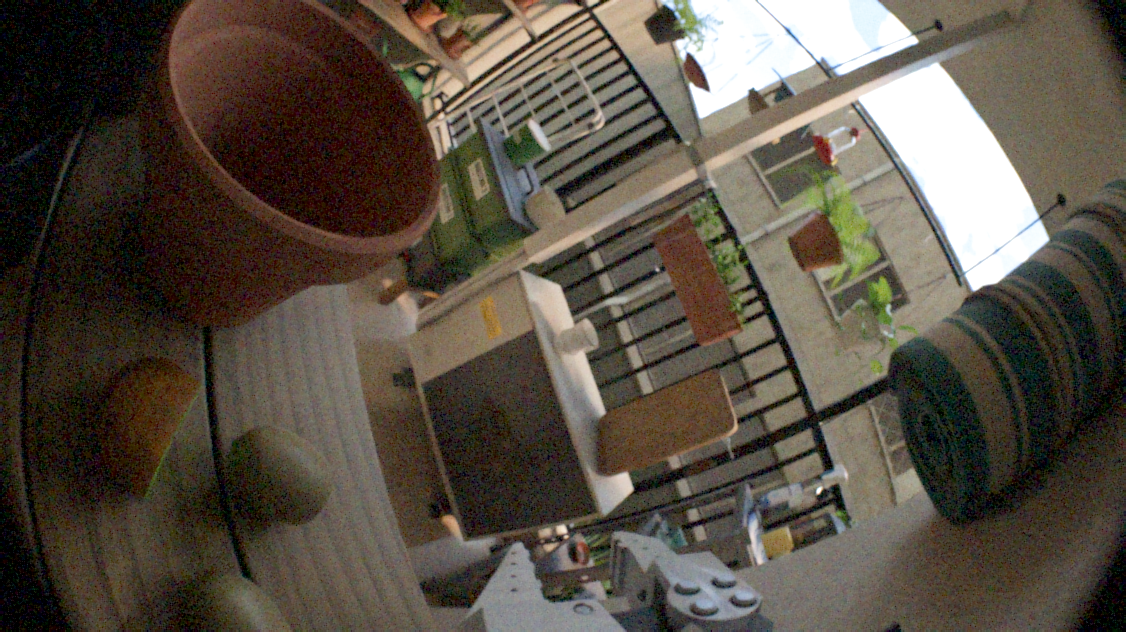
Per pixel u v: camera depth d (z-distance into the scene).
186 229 0.089
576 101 1.659
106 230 0.099
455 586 0.895
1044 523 0.123
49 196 0.054
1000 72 0.718
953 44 0.619
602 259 5.751
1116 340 0.116
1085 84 0.319
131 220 0.114
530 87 3.677
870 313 0.958
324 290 0.231
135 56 0.087
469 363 1.178
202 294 0.118
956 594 0.149
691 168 0.928
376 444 1.094
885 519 0.336
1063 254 0.187
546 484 1.014
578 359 1.229
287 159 0.185
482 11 1.664
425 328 1.267
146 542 0.075
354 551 0.167
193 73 0.096
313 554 0.146
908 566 0.228
